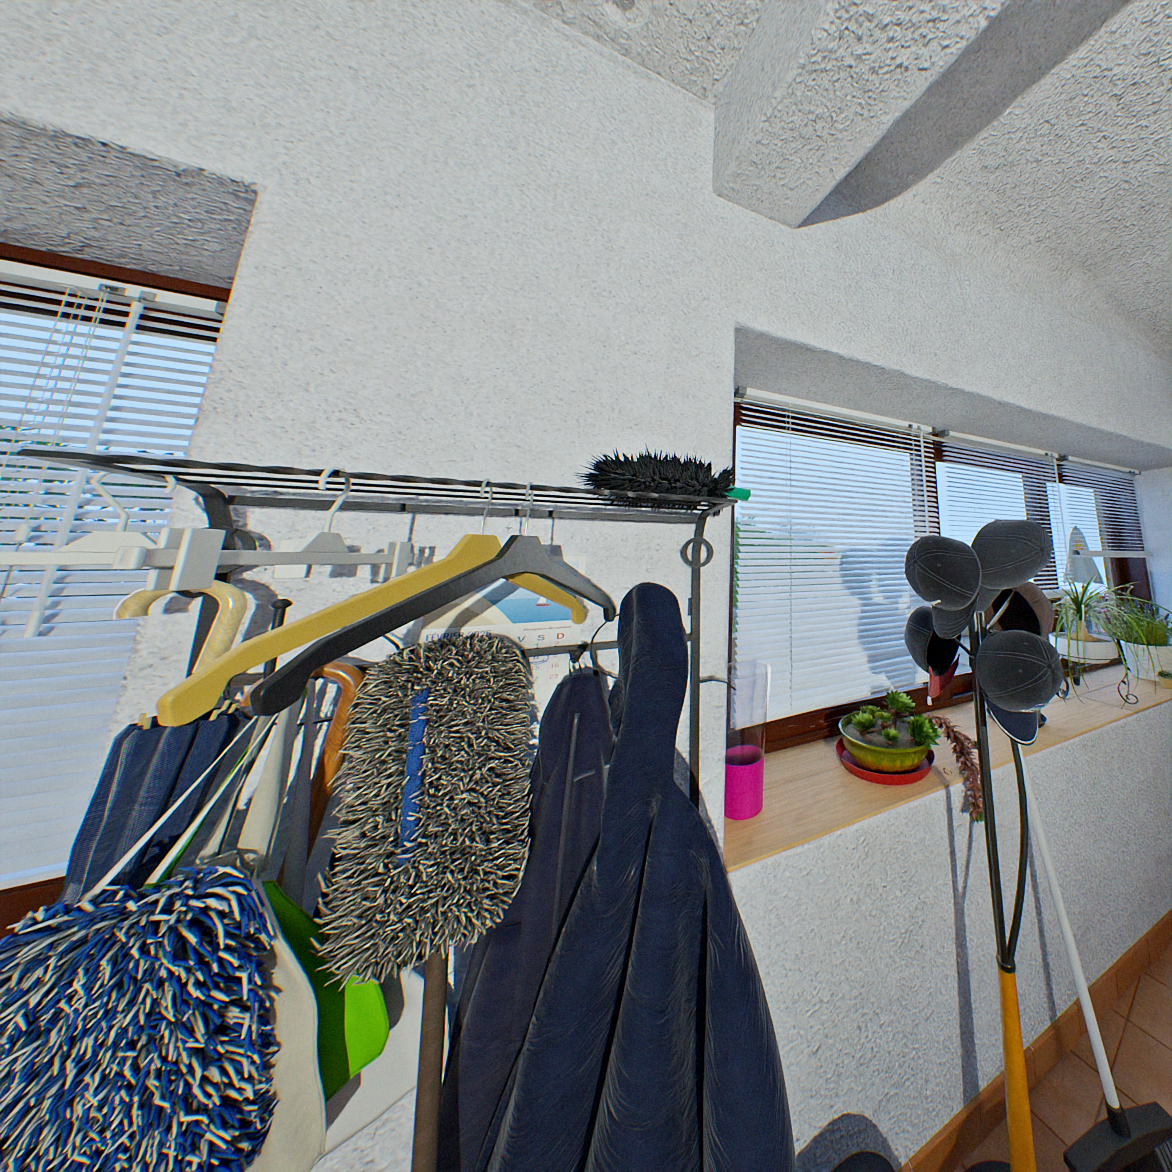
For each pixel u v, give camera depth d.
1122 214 1.298
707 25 0.835
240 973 0.343
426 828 0.468
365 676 0.514
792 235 1.036
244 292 0.548
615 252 0.805
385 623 0.322
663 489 0.672
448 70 0.714
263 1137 0.366
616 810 0.502
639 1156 0.385
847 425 1.430
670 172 0.895
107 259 0.713
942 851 0.948
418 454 0.608
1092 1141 0.811
